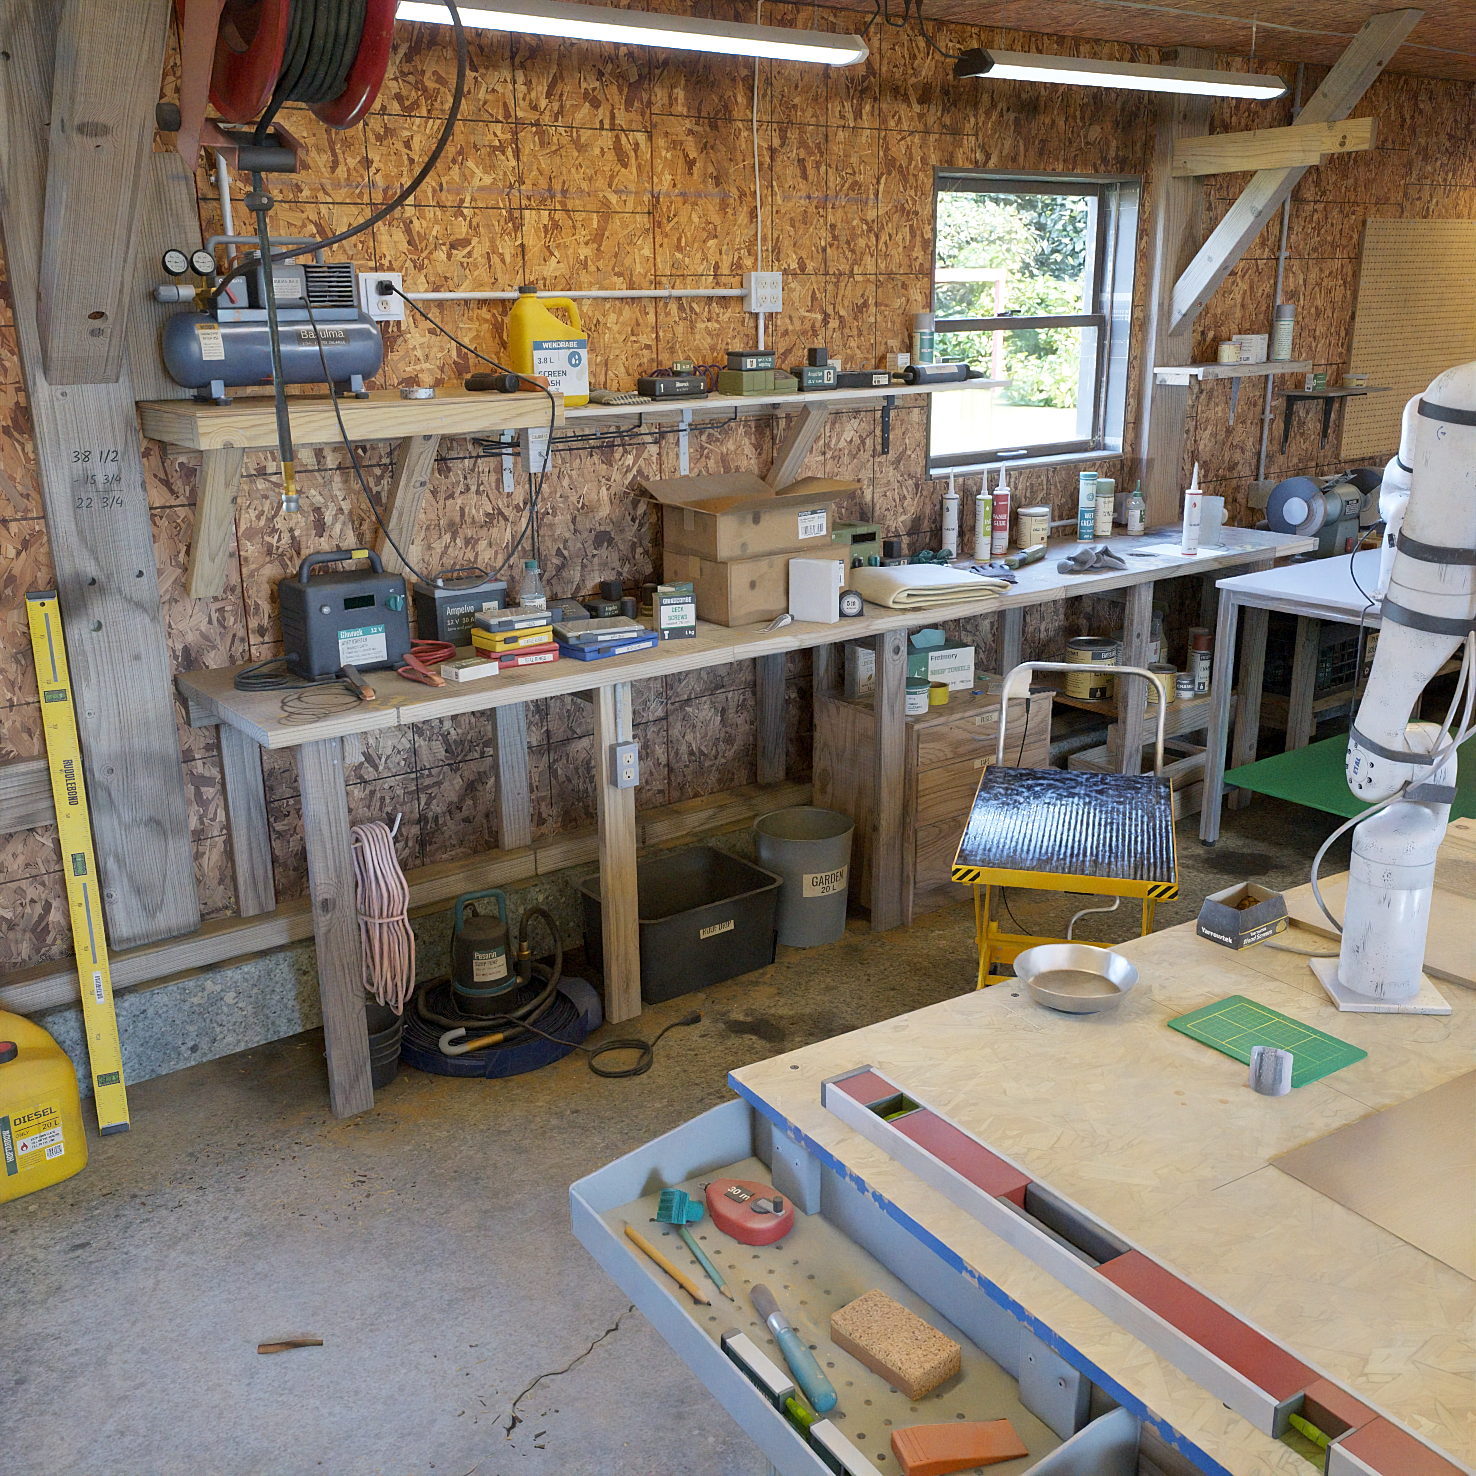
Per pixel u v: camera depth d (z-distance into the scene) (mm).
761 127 4181
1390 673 1698
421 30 3555
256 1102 3487
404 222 3630
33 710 3370
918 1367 1339
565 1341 2680
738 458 4386
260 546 3593
